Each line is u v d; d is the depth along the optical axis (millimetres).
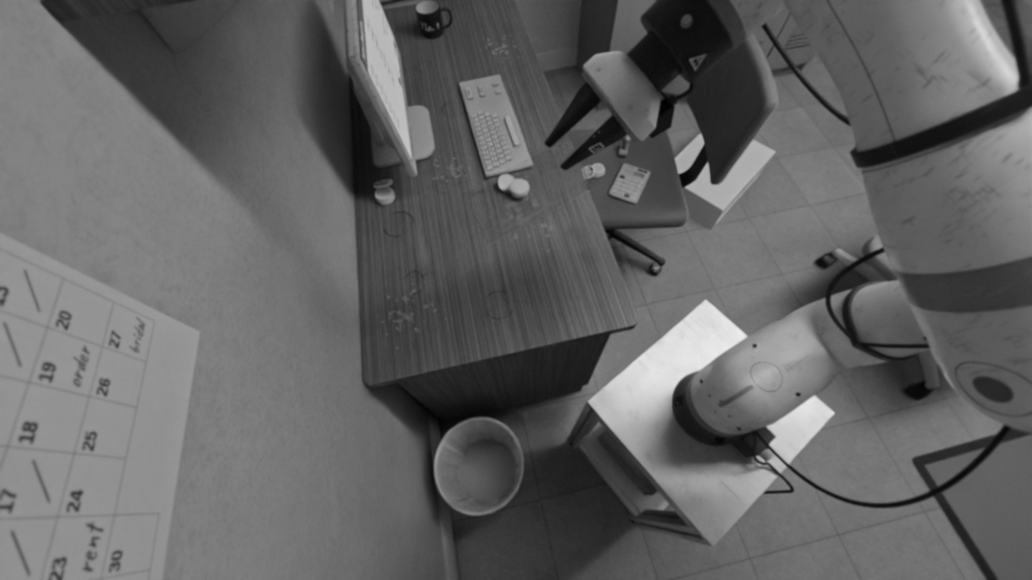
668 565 1328
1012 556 1296
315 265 780
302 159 828
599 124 2251
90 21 387
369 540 757
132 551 316
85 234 337
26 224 295
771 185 2012
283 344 606
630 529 1378
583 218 1066
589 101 544
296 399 609
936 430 1479
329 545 614
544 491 1440
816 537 1346
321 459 645
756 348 705
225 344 479
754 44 1110
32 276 287
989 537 1321
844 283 1757
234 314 507
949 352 345
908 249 335
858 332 630
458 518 1413
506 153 1154
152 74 454
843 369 709
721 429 768
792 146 2121
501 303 965
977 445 1446
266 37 780
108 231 359
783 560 1322
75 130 348
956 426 1482
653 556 1341
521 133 1200
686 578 1310
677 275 1807
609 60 516
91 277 335
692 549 1345
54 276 302
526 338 922
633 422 884
